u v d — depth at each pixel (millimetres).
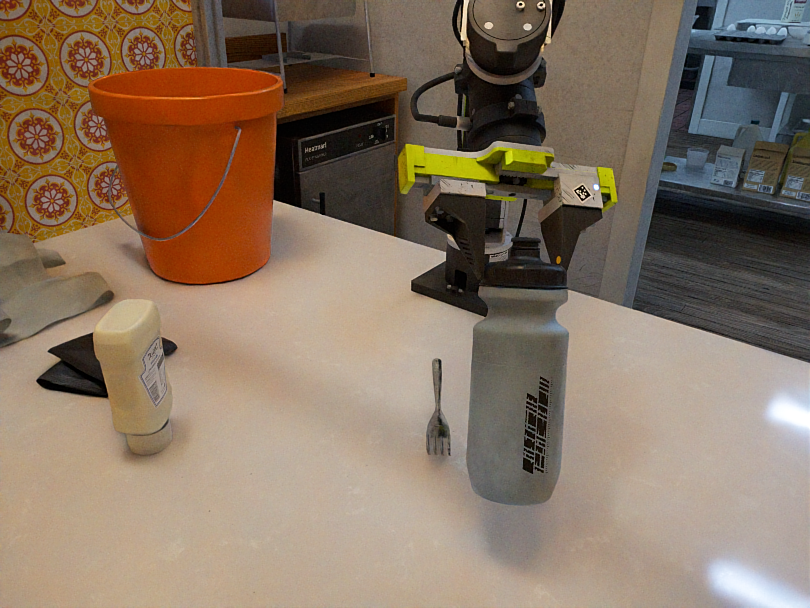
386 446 649
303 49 2229
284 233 1145
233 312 886
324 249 1086
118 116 816
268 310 894
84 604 484
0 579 501
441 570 518
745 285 2807
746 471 629
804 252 3153
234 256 949
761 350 830
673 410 713
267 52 2127
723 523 569
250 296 929
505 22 475
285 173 1747
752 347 836
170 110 800
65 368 732
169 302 908
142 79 981
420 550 535
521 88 528
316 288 957
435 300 932
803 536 558
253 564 519
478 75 516
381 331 850
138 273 988
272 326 855
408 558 528
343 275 998
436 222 513
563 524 564
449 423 684
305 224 1187
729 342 846
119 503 573
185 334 832
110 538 539
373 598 494
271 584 503
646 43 1572
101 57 1081
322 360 785
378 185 2017
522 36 470
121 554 525
